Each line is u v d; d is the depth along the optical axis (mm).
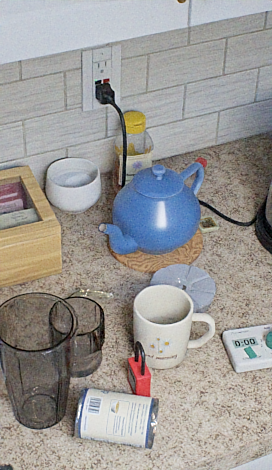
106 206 1604
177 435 1230
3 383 1292
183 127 1689
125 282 1457
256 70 1679
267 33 1637
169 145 1701
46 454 1202
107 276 1467
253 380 1307
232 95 1692
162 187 1433
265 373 1318
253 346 1327
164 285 1314
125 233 1454
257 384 1302
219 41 1602
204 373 1315
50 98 1523
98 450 1209
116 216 1462
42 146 1577
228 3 1156
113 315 1400
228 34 1601
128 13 1101
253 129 1768
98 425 1179
